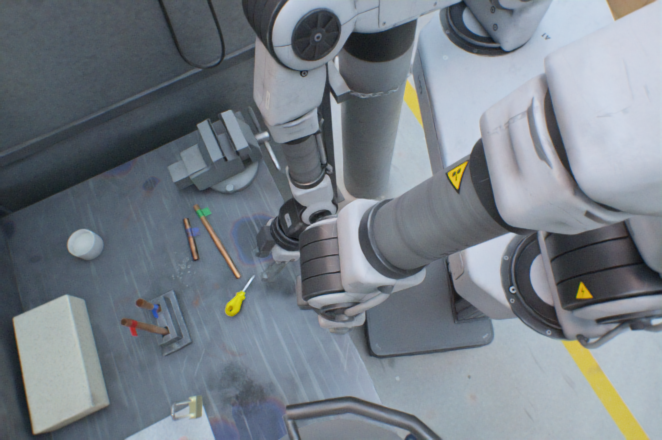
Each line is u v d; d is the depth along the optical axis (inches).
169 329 33.74
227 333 35.27
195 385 34.01
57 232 38.94
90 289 37.01
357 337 68.97
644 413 63.49
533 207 6.71
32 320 33.78
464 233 8.67
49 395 31.84
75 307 34.74
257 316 35.63
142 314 36.09
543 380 65.58
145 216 39.08
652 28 5.64
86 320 35.52
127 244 38.25
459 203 8.35
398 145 80.19
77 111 35.14
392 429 32.34
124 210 39.38
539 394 64.95
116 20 30.04
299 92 17.98
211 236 37.67
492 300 18.54
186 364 34.58
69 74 31.94
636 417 63.36
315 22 15.18
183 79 37.03
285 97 17.83
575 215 6.59
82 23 29.12
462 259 19.25
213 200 39.31
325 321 17.10
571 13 22.81
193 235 38.06
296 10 14.63
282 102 17.97
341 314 12.94
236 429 32.81
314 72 17.55
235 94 42.27
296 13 14.69
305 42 15.63
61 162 39.18
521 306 17.84
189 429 32.81
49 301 36.82
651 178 5.46
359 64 43.59
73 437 33.12
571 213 6.56
